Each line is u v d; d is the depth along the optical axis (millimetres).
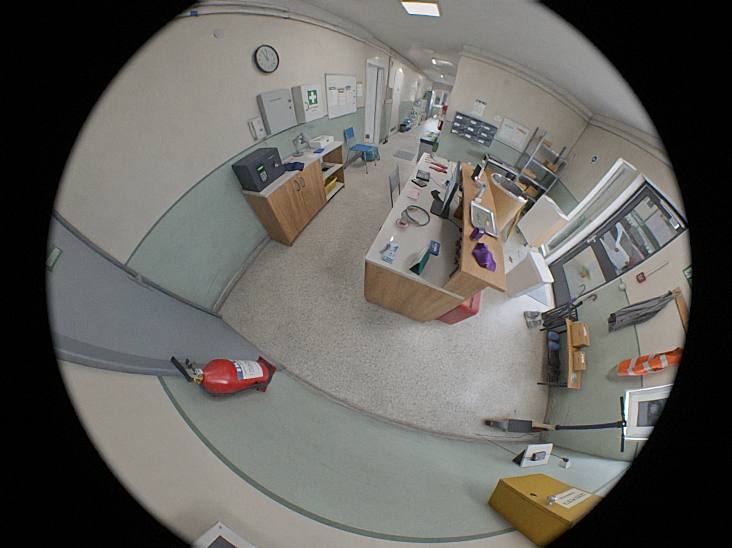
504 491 183
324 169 2074
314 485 247
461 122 2107
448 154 2798
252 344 1346
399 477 385
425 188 1418
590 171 913
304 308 1569
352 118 2302
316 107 1380
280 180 1320
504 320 1556
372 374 1303
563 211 1603
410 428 1013
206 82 380
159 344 344
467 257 715
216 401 375
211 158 827
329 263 1835
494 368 1298
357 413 1045
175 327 553
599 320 762
